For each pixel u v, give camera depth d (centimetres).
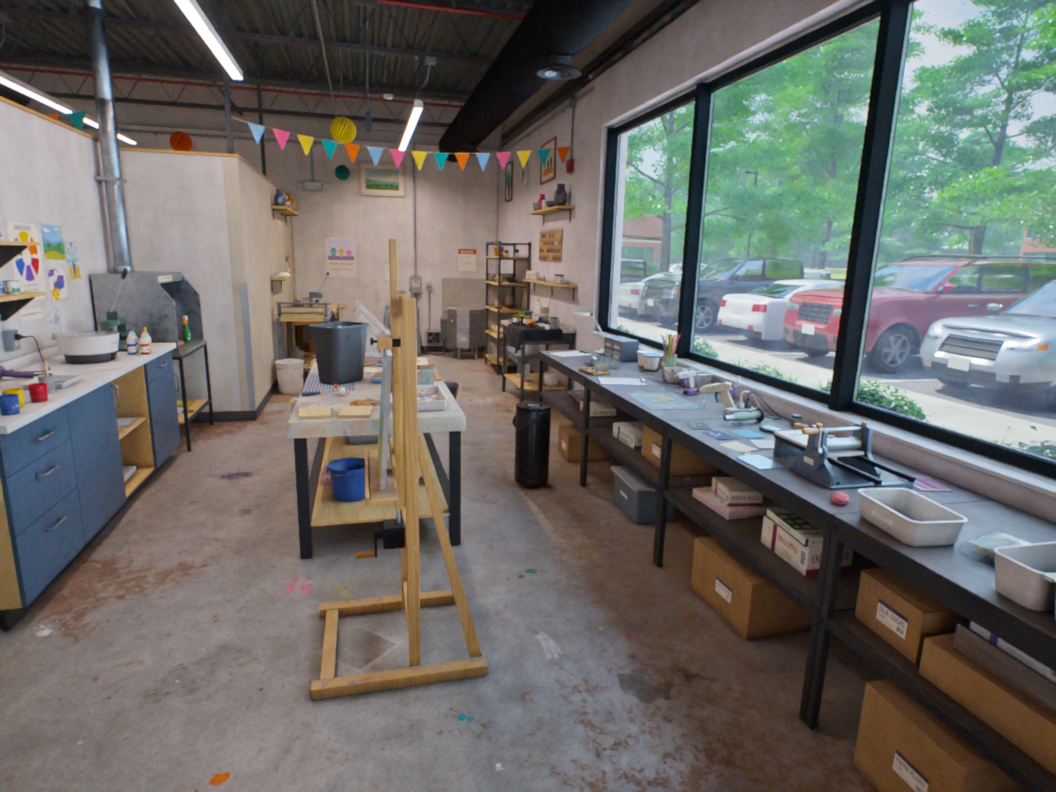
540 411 430.6
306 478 325.5
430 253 1017.5
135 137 882.7
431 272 1024.4
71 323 434.6
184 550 340.8
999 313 933.7
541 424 433.1
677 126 2103.6
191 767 198.7
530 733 216.5
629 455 381.9
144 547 343.0
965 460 236.4
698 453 290.7
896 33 274.0
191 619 277.8
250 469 468.8
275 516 387.3
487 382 812.2
